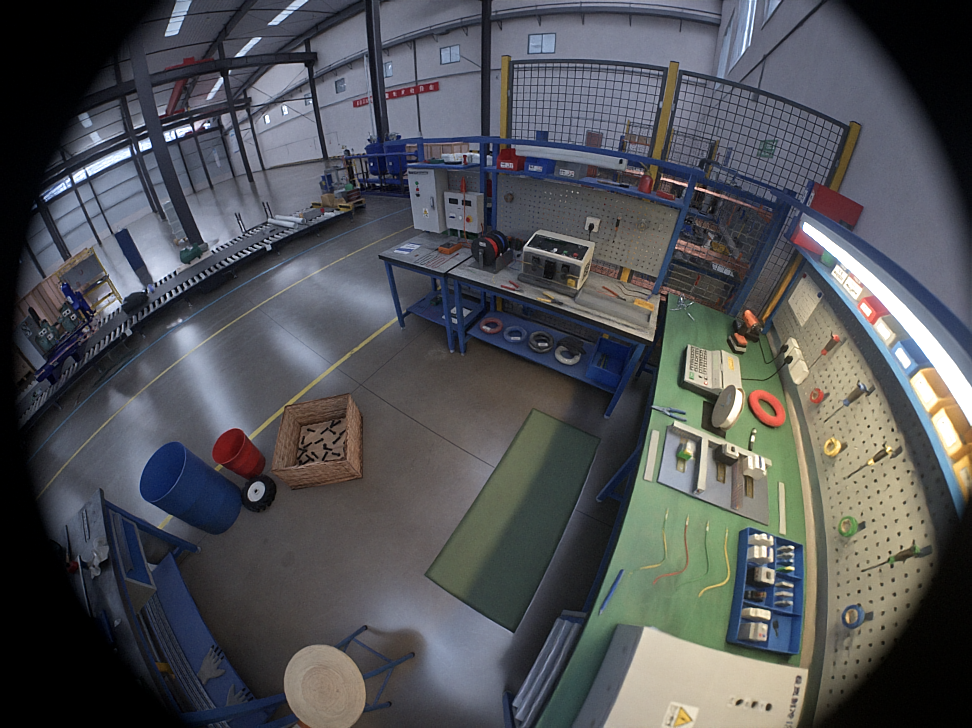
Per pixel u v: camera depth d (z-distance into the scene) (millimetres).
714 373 1114
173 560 863
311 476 1462
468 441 1844
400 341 2569
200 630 665
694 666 348
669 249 1558
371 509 1467
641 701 315
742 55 2874
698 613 528
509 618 1088
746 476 805
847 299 582
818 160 1046
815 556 539
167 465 1061
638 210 1532
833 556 443
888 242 535
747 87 871
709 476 829
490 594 1173
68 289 1470
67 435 1220
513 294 1728
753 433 937
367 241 4486
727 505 744
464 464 1720
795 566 545
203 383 2055
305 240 4736
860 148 643
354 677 548
